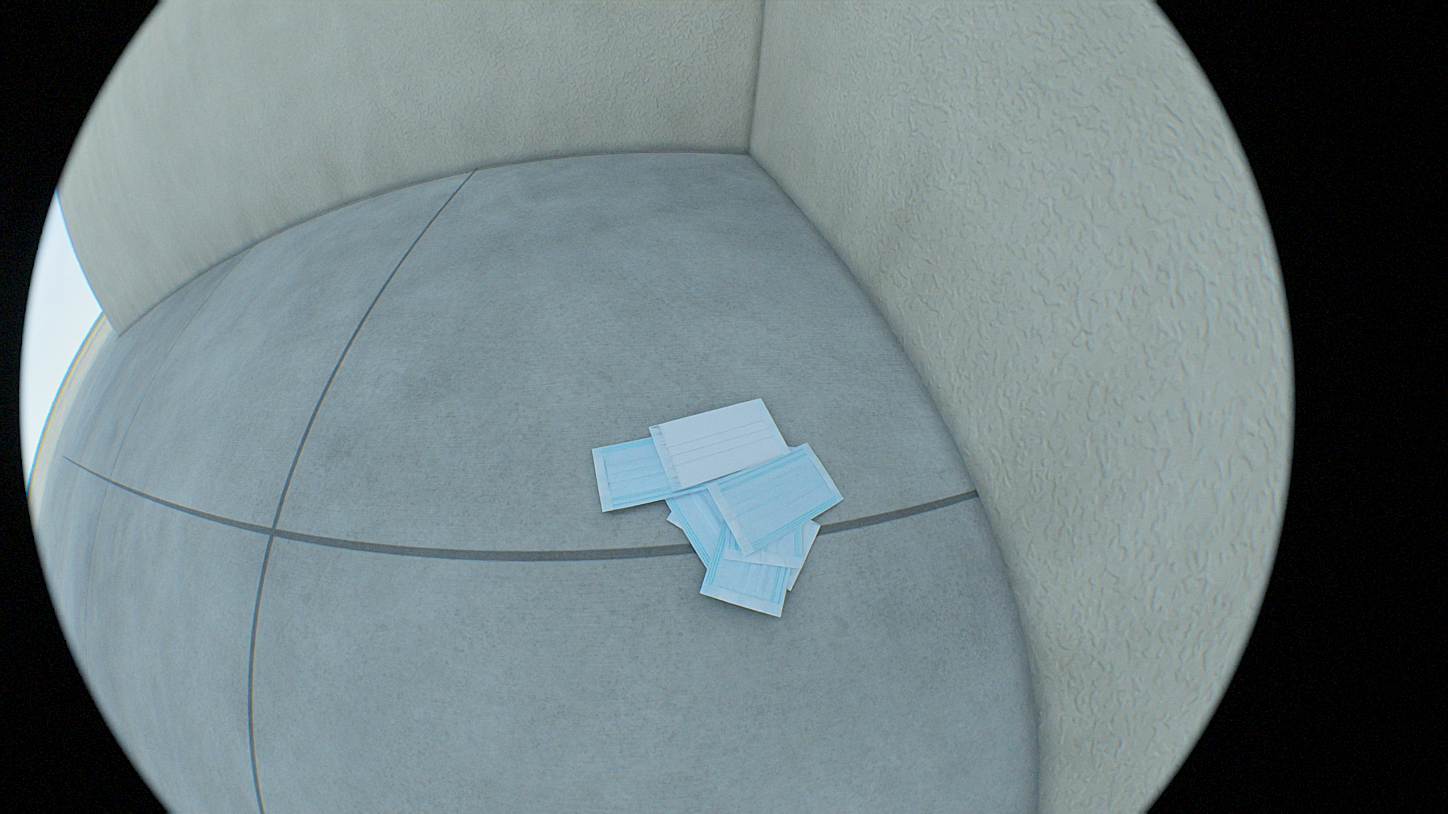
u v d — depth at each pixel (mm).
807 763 273
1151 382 165
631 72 1107
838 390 593
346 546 409
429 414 554
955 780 213
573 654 359
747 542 416
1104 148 152
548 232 909
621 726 310
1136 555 163
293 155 996
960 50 302
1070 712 173
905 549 425
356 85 882
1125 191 147
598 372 610
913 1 328
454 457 508
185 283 1174
